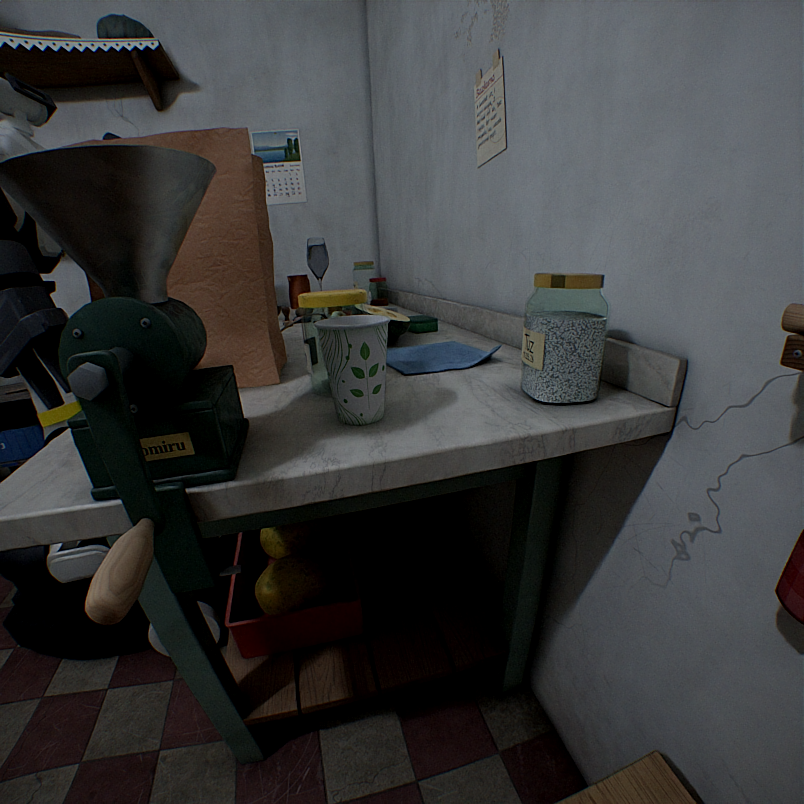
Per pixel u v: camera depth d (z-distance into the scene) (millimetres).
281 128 1525
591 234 514
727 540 376
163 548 295
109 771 691
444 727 820
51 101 673
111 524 286
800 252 267
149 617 523
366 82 1536
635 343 475
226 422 321
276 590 845
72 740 742
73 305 1542
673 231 387
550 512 669
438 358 662
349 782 710
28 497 286
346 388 387
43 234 707
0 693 829
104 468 274
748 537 351
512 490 876
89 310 231
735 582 367
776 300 296
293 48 1402
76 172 191
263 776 715
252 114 1469
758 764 336
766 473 328
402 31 1051
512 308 760
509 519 910
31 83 1153
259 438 386
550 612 772
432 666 787
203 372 361
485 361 642
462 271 960
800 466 294
